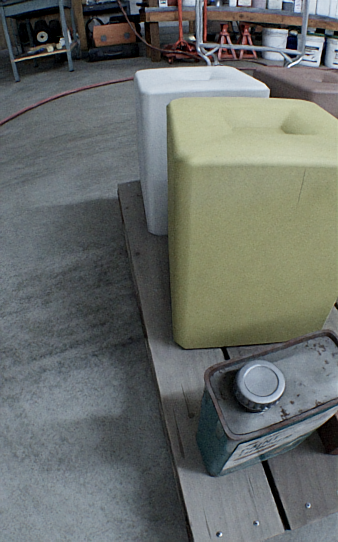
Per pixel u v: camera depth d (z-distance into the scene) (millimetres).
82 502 382
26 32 5557
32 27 5892
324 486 283
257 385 194
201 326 383
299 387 209
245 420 196
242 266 314
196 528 267
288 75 494
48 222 864
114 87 2052
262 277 326
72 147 1251
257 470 306
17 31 5875
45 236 818
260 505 278
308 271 321
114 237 797
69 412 483
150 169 501
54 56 4362
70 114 1624
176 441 337
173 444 334
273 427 188
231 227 280
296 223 277
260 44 4433
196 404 368
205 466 310
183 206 271
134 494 390
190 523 271
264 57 3031
